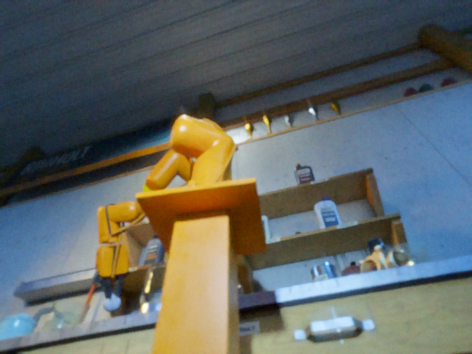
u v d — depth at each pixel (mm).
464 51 2371
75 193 2492
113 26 2798
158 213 532
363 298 634
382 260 724
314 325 591
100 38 2866
